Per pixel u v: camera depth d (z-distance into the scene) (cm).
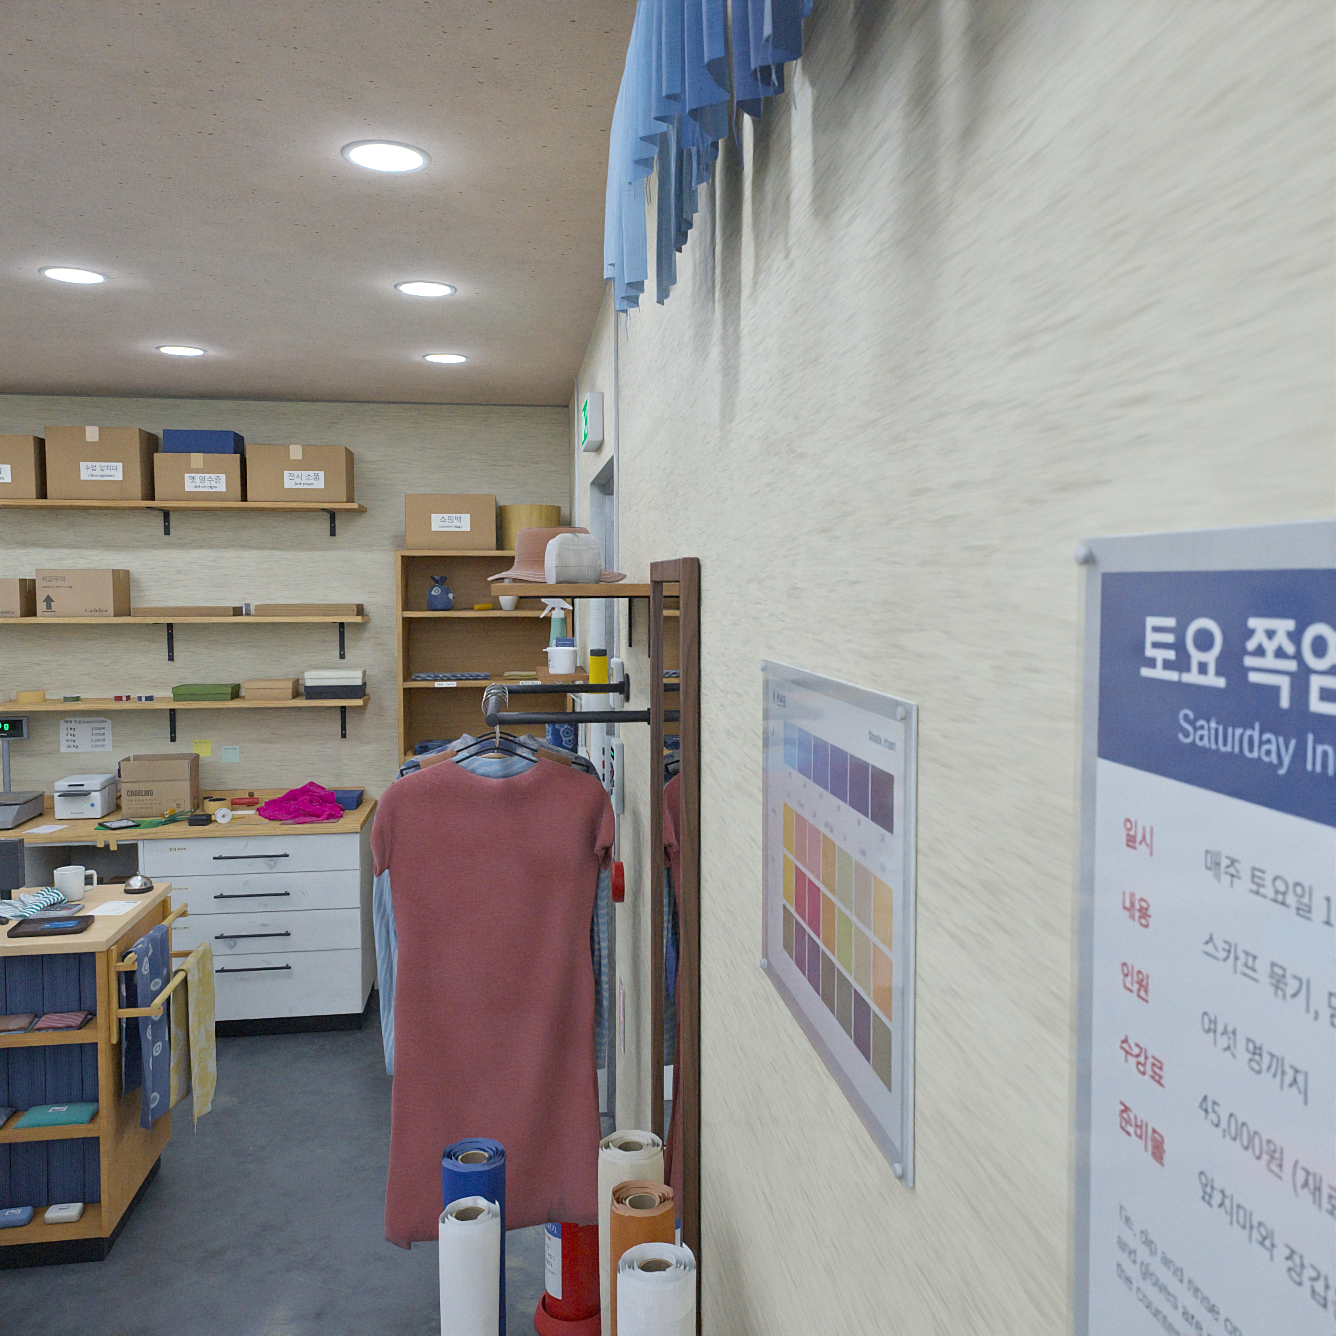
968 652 68.9
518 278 311.5
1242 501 43.2
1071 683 56.3
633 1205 141.1
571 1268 290.1
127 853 518.9
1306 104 39.7
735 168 138.1
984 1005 67.2
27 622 483.7
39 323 368.5
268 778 526.9
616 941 310.6
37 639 510.4
